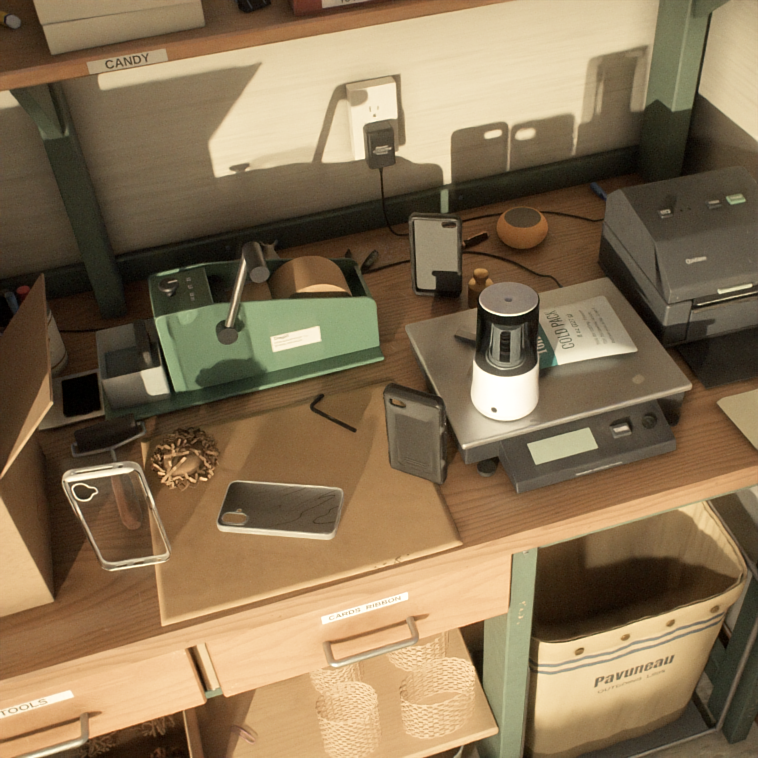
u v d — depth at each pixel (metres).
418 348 1.313
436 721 1.485
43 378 0.962
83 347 1.431
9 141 1.359
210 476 1.208
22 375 1.014
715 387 1.301
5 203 1.417
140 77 1.355
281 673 1.200
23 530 1.035
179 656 1.112
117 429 1.260
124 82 1.353
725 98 1.509
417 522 1.158
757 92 1.425
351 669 1.545
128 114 1.385
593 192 1.666
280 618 1.102
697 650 1.653
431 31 1.439
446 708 1.466
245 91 1.414
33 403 0.960
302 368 1.357
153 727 1.507
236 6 1.031
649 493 1.173
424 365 1.289
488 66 1.506
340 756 1.493
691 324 1.336
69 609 1.093
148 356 1.288
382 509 1.176
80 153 1.342
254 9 1.018
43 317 1.025
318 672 1.536
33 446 1.204
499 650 1.392
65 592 1.110
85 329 1.462
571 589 1.890
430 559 1.119
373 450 1.248
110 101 1.364
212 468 1.216
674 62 1.495
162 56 0.974
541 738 1.727
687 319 1.327
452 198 1.629
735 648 1.728
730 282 1.303
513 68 1.521
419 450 1.167
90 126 1.380
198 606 1.087
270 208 1.557
